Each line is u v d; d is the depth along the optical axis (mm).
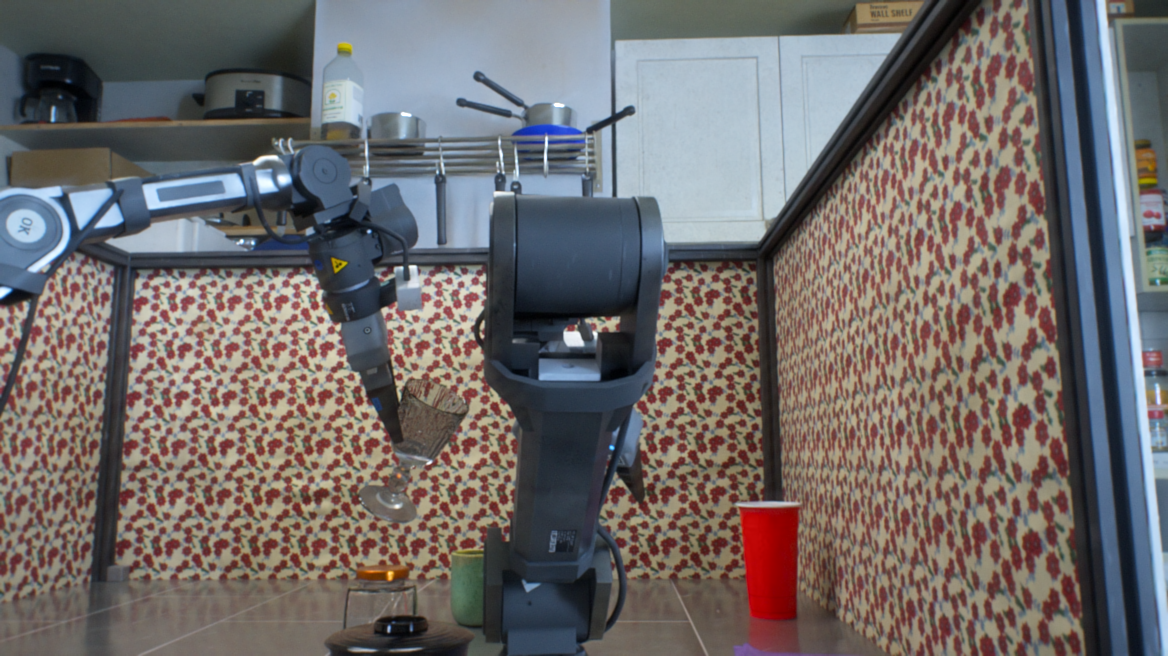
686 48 2409
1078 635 598
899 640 972
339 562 1666
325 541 1673
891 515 995
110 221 739
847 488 1180
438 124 2370
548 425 433
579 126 2352
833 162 1145
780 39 2401
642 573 1644
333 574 1663
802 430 1453
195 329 1745
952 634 820
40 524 1506
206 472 1701
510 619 580
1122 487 526
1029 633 668
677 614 1270
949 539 825
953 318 809
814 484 1372
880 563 1038
